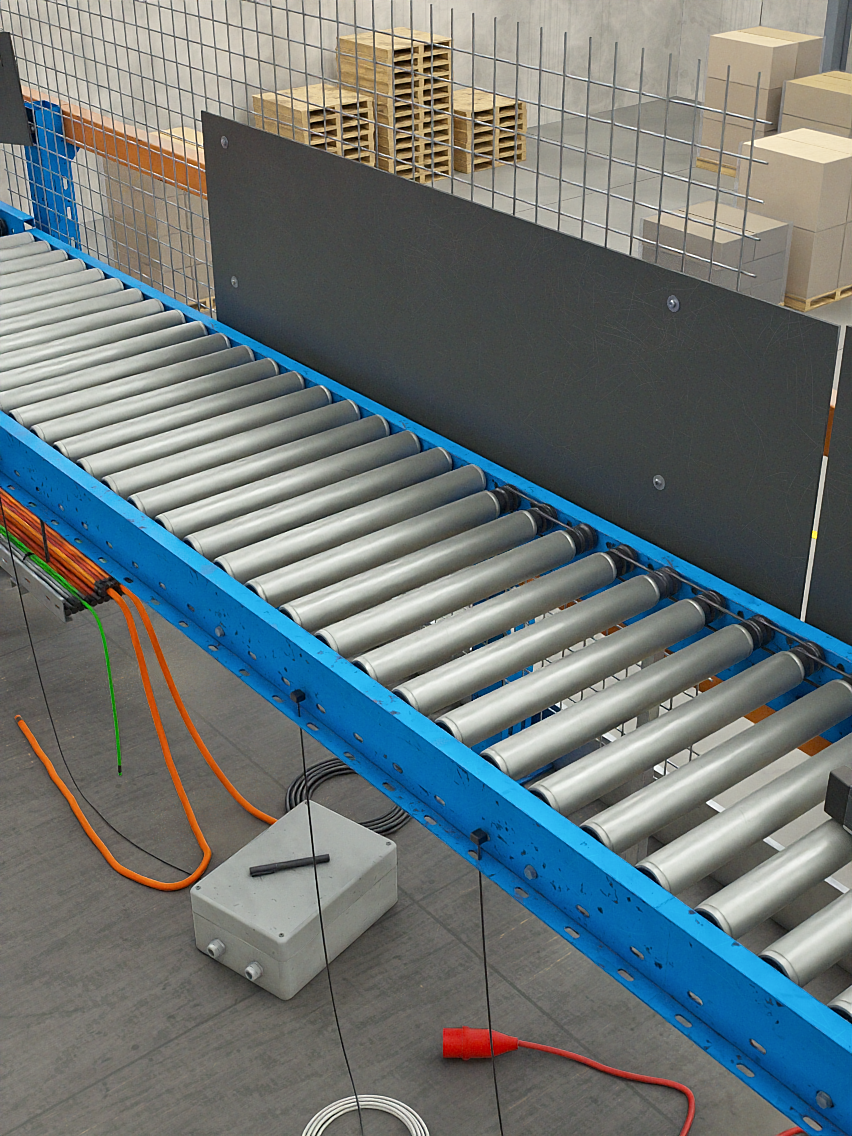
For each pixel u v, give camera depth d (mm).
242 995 2426
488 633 2018
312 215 2674
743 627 1980
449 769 1812
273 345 2922
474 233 2332
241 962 2442
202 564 2148
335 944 2478
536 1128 2196
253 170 2776
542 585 2079
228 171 2844
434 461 2439
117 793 2880
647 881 1563
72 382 2732
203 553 2199
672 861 1581
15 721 3087
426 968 2476
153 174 3168
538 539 2193
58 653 3308
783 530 2025
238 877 2475
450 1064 2300
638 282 2084
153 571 2322
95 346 2921
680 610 2018
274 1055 2317
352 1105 2223
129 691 3179
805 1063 1461
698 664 1919
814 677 1981
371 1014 2389
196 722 3080
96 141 3510
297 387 2736
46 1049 2330
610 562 2144
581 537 2218
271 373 2793
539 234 2213
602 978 2454
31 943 2531
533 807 1669
